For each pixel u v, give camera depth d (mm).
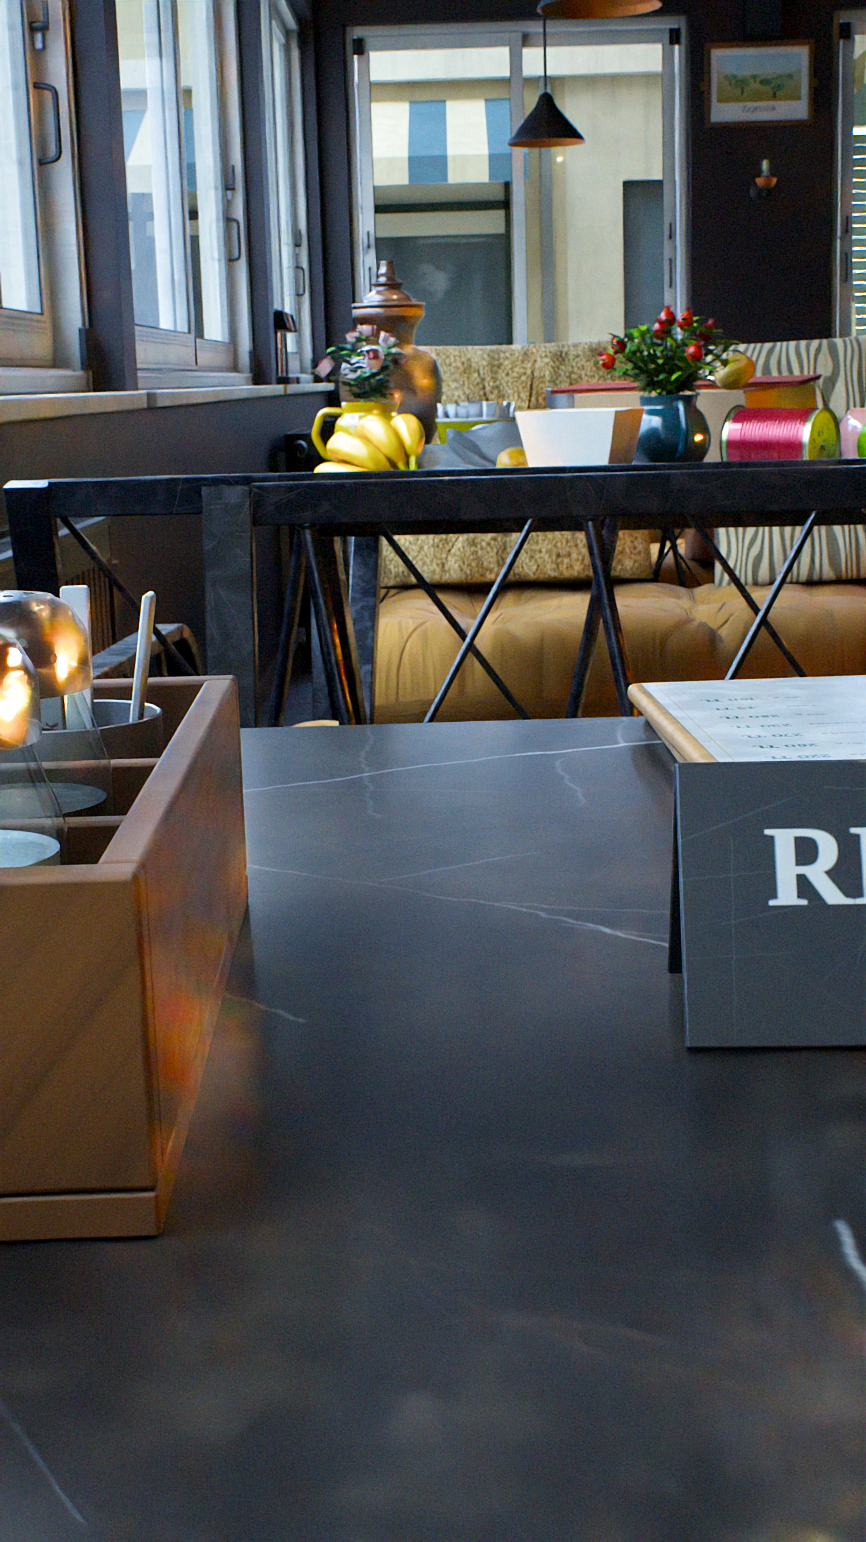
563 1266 303
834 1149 345
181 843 365
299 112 8414
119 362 3391
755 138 8552
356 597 2897
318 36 8489
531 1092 376
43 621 383
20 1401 267
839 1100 368
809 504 1412
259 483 1418
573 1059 394
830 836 404
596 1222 318
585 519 1413
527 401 3622
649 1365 272
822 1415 257
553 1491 242
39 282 3260
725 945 400
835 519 2390
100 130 3316
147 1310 292
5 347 2974
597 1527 234
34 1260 310
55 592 1607
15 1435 258
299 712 5381
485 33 8542
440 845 578
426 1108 370
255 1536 234
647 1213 321
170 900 345
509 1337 281
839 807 406
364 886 533
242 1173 342
